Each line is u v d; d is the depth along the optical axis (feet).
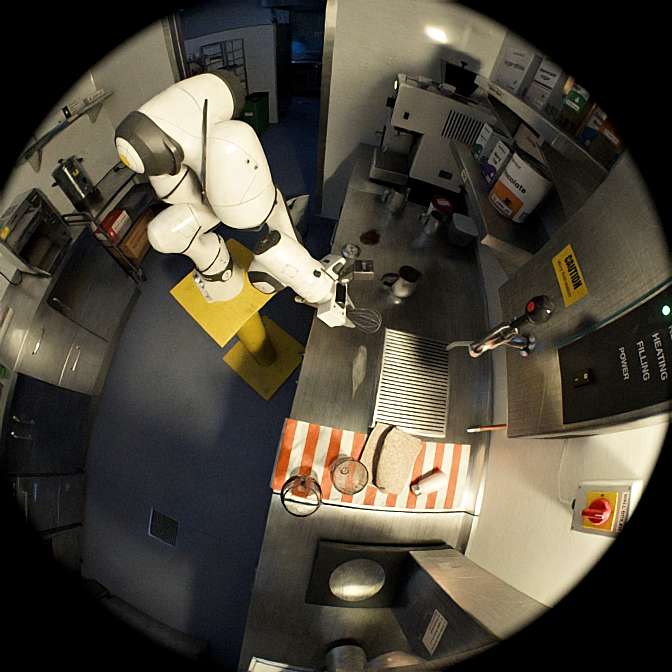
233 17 7.287
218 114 0.786
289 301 6.052
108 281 4.340
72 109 1.952
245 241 6.735
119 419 4.547
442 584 1.031
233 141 0.772
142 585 2.851
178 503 4.015
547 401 0.916
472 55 1.927
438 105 2.215
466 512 1.897
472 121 2.246
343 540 1.812
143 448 4.384
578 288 0.800
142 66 2.329
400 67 2.614
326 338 2.582
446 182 3.360
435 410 2.249
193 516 3.947
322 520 1.887
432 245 3.229
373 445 2.148
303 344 5.653
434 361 2.434
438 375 2.378
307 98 12.674
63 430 3.183
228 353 5.404
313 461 2.105
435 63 2.340
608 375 0.563
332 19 1.904
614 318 0.568
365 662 0.936
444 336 2.685
